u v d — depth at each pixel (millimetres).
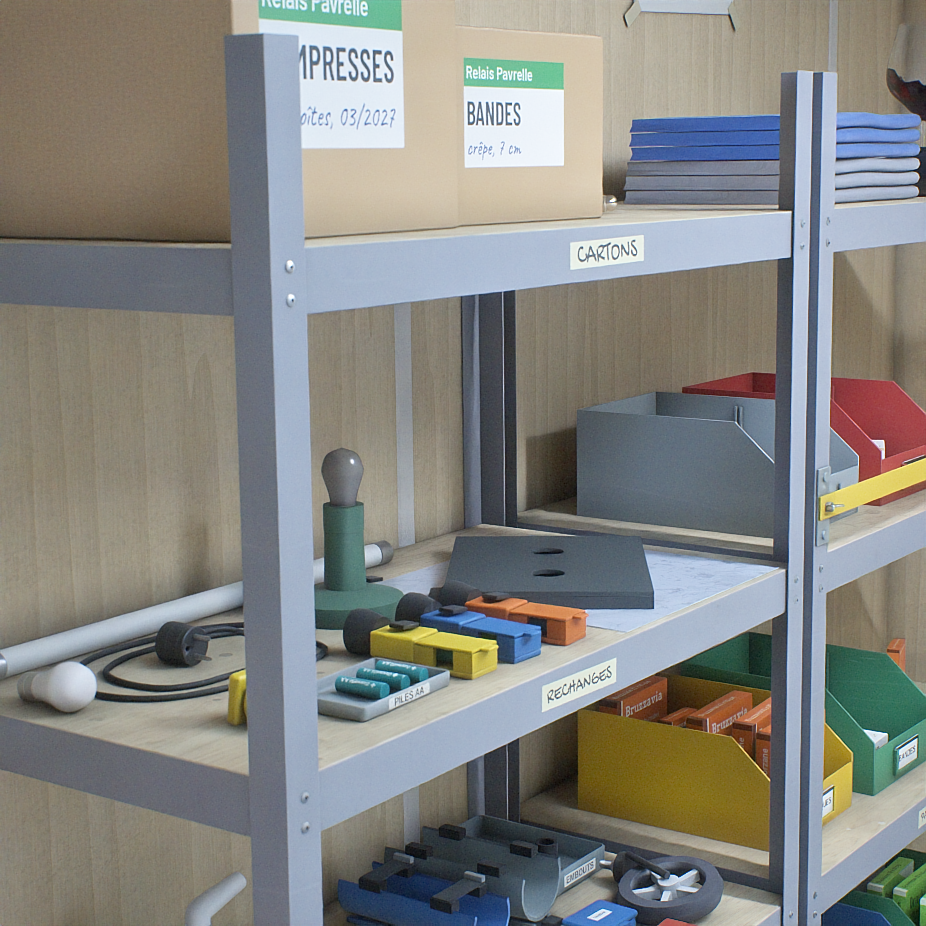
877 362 3339
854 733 2476
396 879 2103
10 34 1484
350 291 1380
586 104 1801
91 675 1549
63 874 1797
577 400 2503
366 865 2200
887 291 3349
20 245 1454
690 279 2736
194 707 1561
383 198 1529
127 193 1438
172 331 1855
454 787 2339
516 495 2330
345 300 1376
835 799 2374
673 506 2286
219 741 1469
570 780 2548
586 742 2411
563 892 2158
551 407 2450
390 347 2152
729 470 2234
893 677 2656
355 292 1385
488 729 1585
